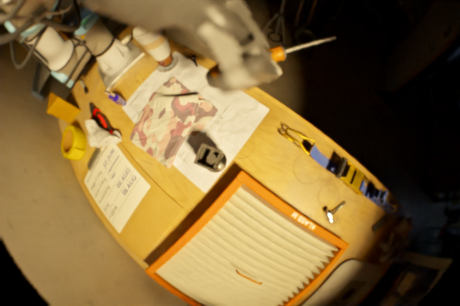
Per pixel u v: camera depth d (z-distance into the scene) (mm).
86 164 309
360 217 252
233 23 66
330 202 276
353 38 1717
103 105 372
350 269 184
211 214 251
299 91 1382
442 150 776
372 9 2352
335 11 1979
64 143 285
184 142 331
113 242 228
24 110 157
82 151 310
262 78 84
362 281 148
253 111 352
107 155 316
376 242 210
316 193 287
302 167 308
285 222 260
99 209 264
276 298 181
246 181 271
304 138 299
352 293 134
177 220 274
